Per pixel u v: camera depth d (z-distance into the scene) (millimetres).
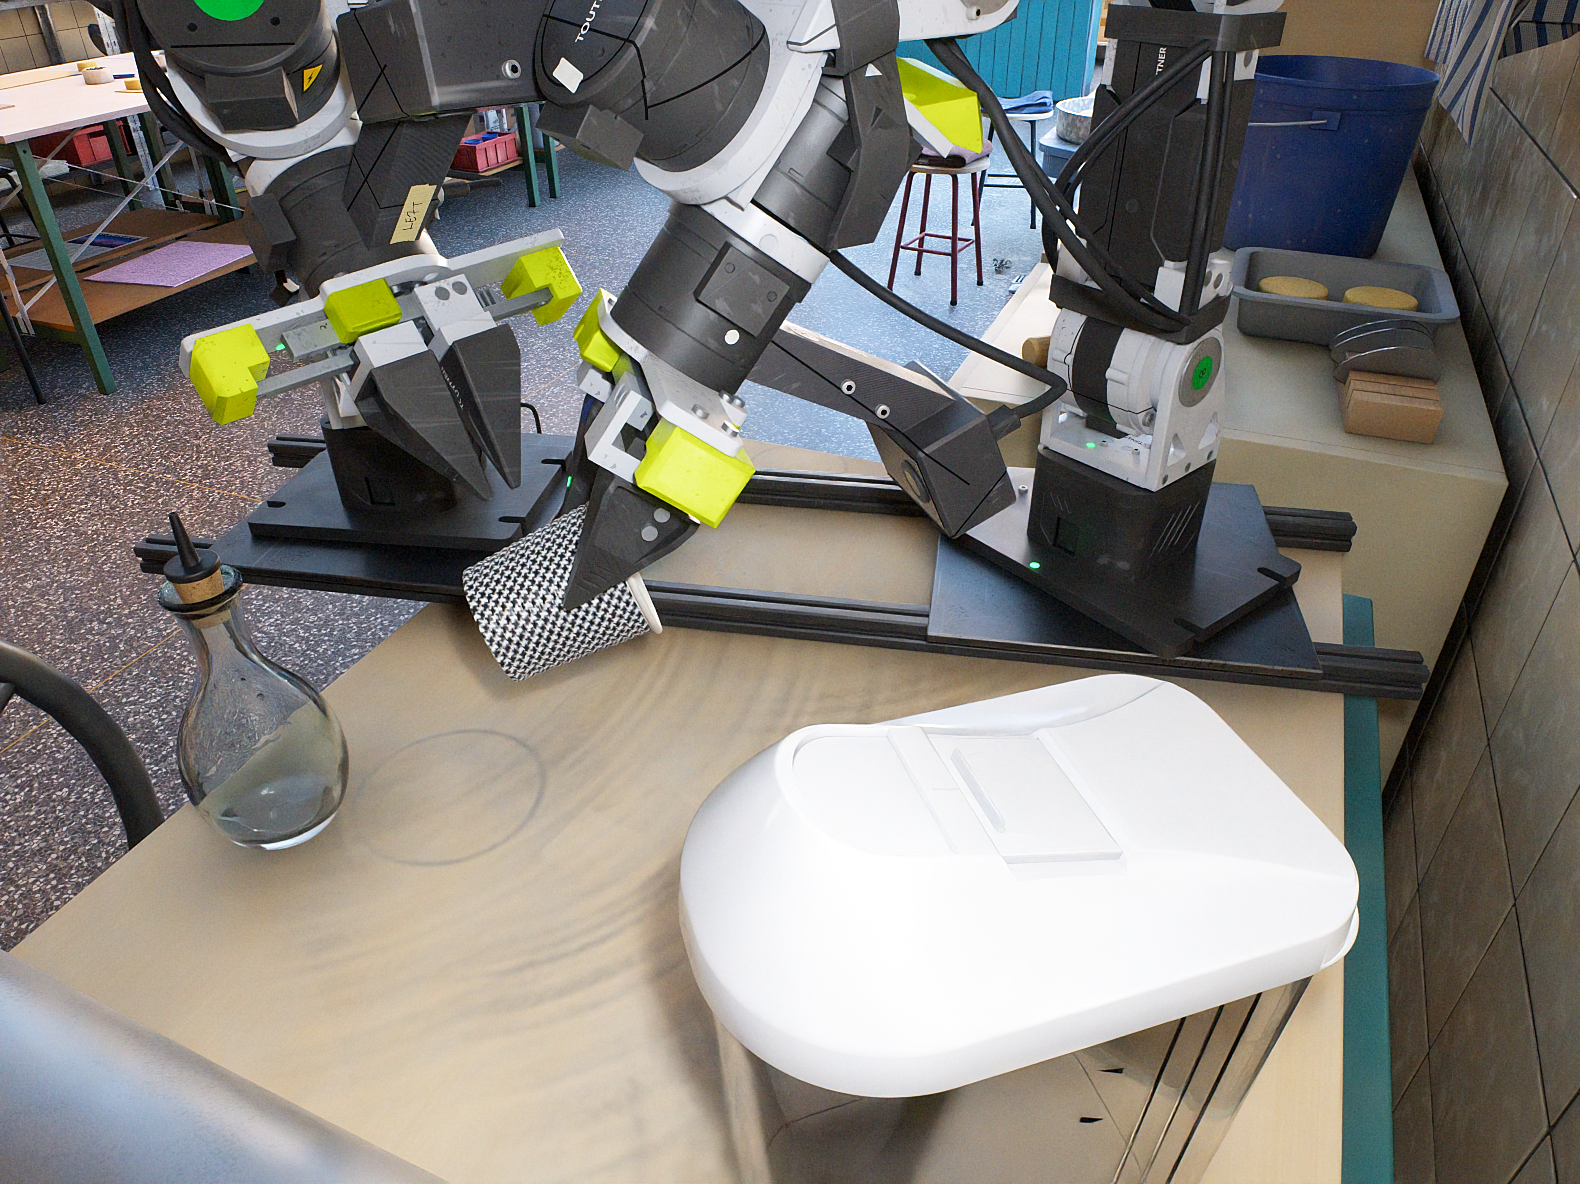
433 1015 416
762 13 322
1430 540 807
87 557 2435
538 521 684
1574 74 860
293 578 666
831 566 683
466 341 415
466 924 453
